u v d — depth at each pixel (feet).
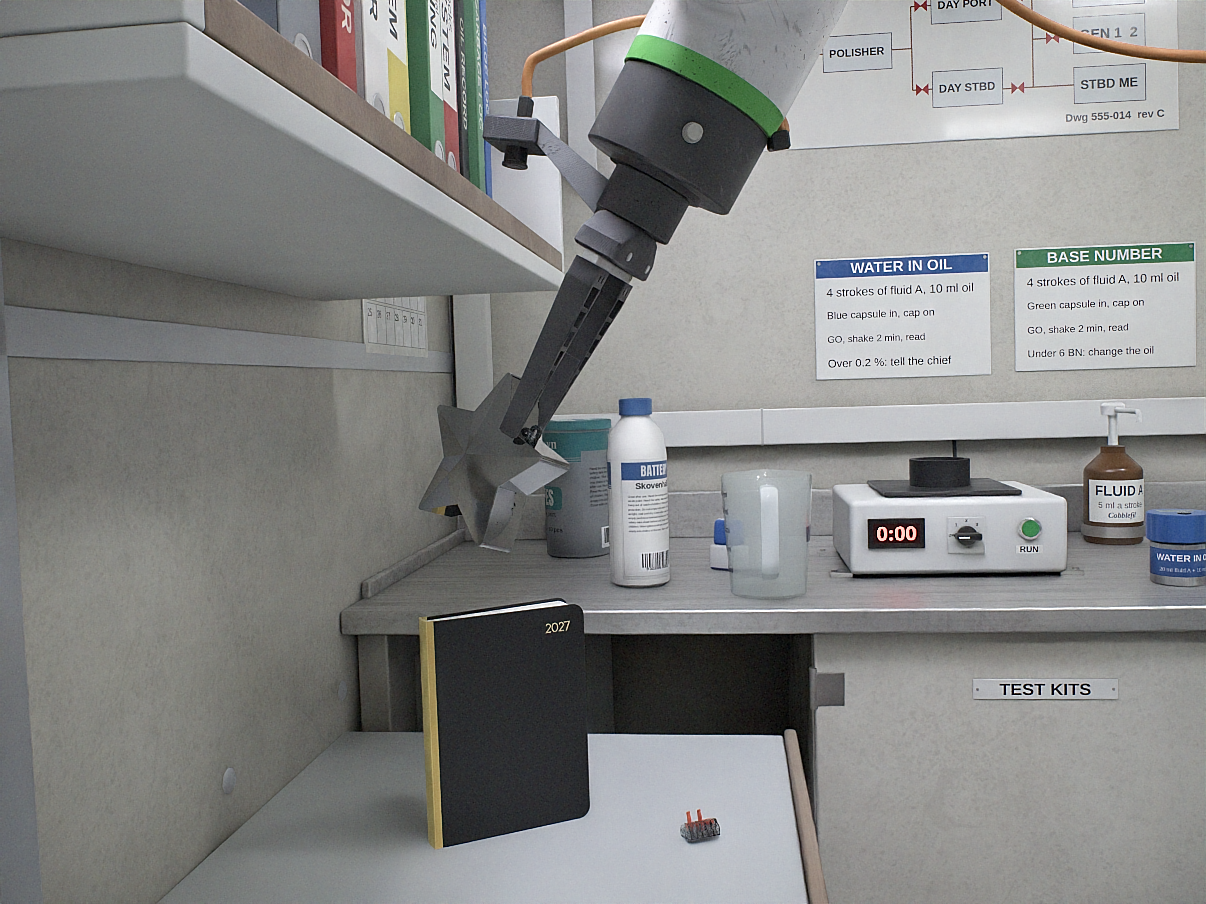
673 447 6.020
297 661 3.839
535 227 3.950
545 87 5.990
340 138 1.680
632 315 6.005
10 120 1.356
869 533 4.541
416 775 3.745
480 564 5.294
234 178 1.768
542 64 5.984
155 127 1.419
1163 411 5.582
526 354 6.091
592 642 5.974
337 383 4.304
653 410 6.022
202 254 2.682
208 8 1.252
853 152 5.808
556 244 3.944
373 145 1.849
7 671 2.281
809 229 5.860
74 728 2.526
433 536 5.638
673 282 5.967
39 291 2.437
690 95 1.959
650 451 4.507
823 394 5.903
